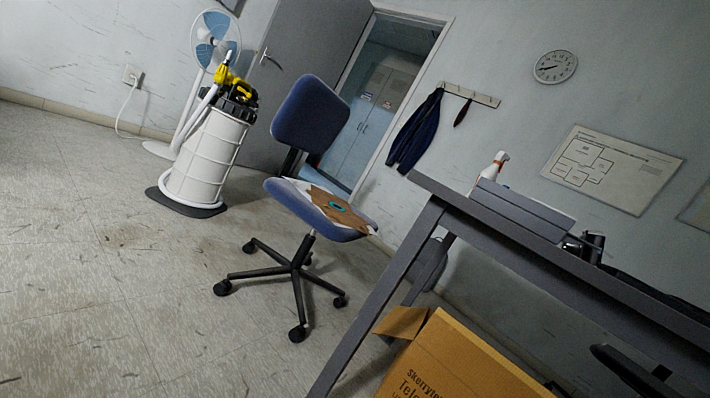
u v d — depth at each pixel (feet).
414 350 2.573
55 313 1.981
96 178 3.741
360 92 13.479
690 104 4.824
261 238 4.625
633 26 5.320
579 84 5.676
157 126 6.254
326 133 3.857
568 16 5.888
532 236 1.277
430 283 6.224
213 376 2.154
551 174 5.757
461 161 6.758
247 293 3.219
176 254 3.196
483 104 6.596
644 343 1.185
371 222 3.669
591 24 5.667
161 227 3.506
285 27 6.772
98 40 4.831
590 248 1.545
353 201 8.289
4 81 4.293
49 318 1.932
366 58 15.217
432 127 7.119
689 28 4.920
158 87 5.874
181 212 4.019
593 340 5.190
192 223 3.957
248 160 8.045
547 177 5.778
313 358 2.843
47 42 4.412
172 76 5.962
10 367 1.602
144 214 3.568
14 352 1.671
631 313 1.215
